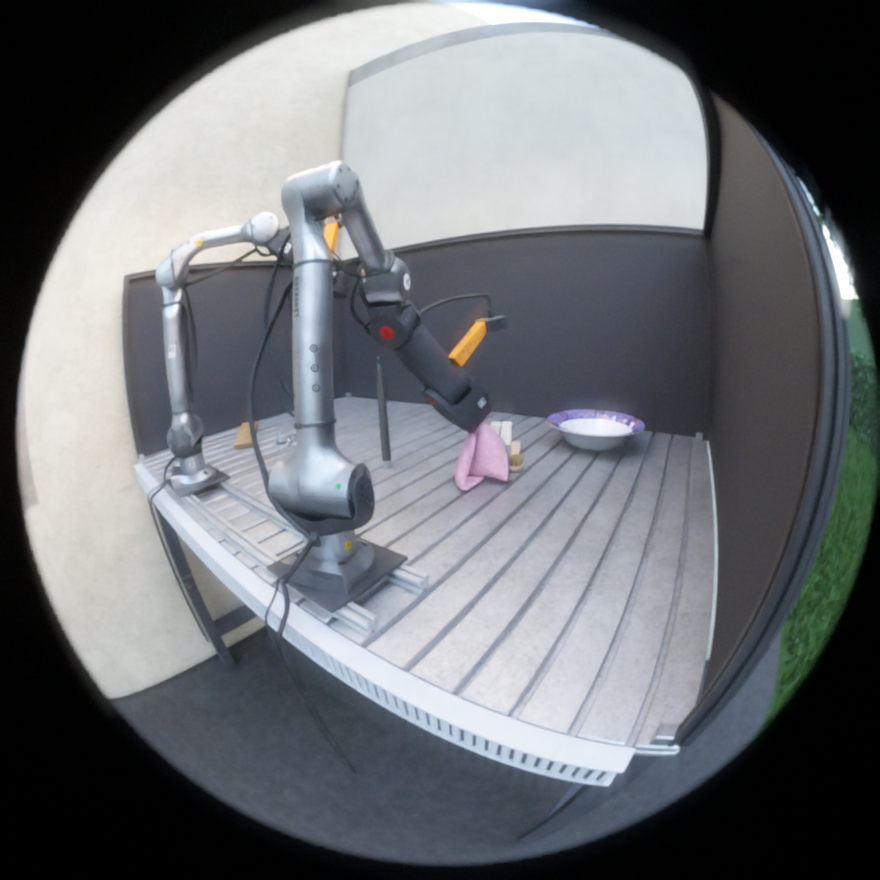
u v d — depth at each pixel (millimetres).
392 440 1054
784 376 222
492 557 518
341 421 1279
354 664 336
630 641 334
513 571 483
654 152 813
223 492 733
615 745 213
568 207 1046
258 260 1208
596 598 413
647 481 718
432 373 661
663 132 757
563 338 1123
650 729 215
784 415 220
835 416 101
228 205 1101
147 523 1031
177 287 627
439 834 551
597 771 194
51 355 592
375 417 1311
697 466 766
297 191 349
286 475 415
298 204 357
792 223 125
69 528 706
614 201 958
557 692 287
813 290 101
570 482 742
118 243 748
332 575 402
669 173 817
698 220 825
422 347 637
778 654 892
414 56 1079
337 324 1608
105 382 850
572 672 309
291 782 708
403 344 629
